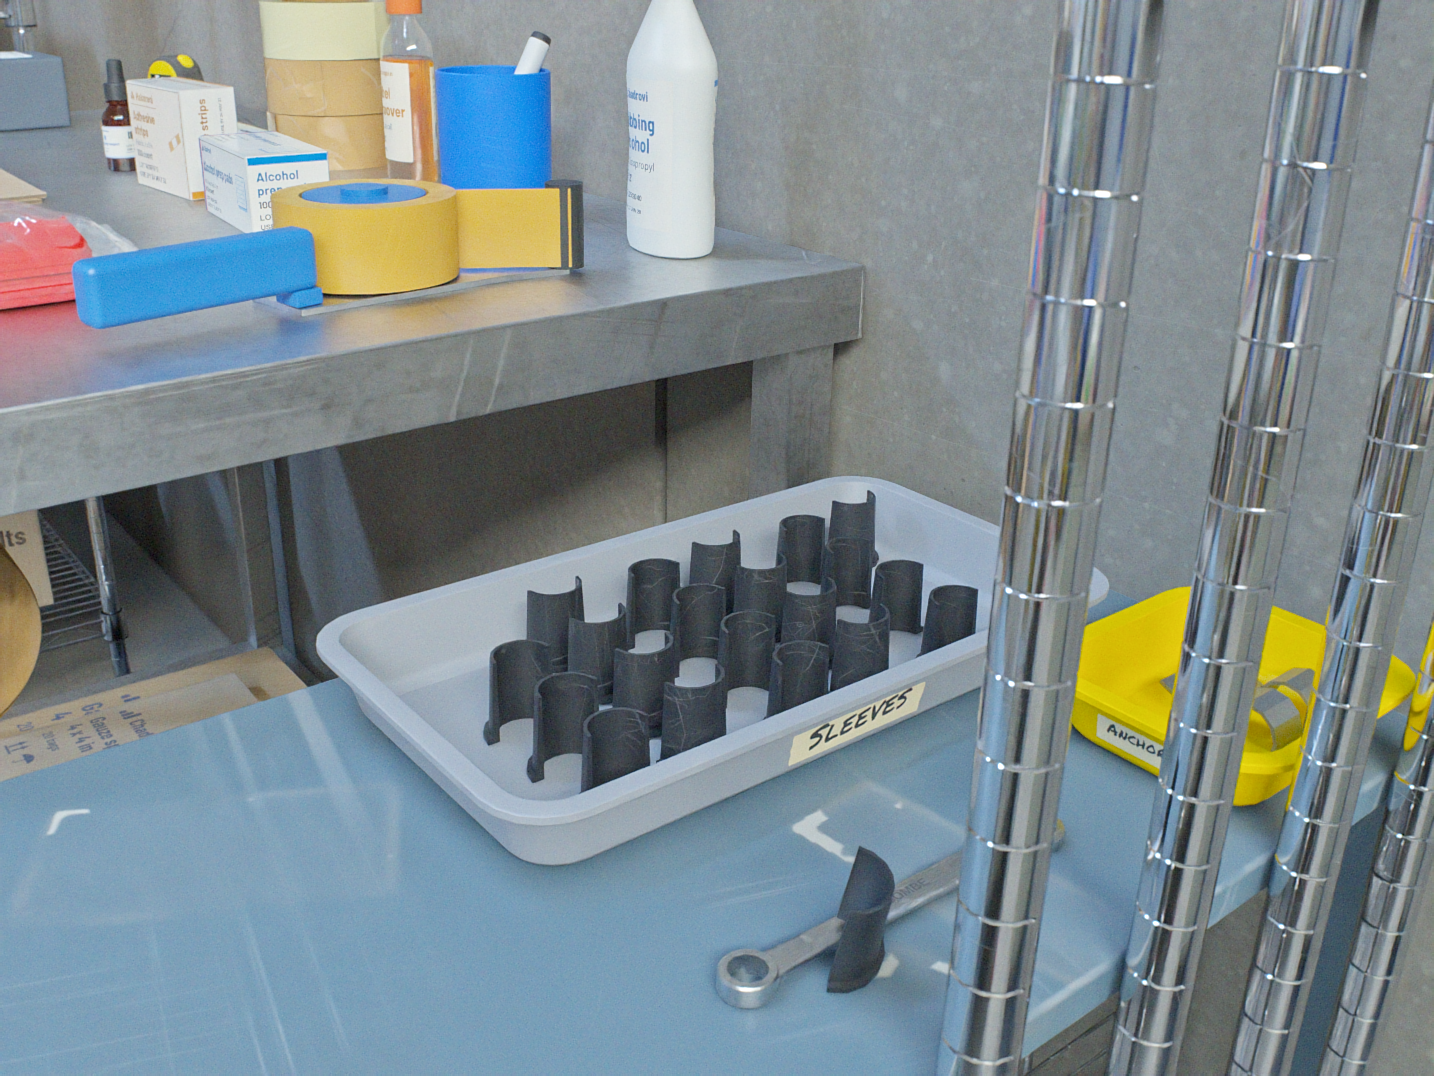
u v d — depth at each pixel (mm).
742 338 861
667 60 860
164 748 607
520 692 626
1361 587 491
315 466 1807
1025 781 372
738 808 576
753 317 861
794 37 926
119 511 2721
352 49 1199
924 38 838
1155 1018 481
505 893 521
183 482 2313
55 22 2323
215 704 1732
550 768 596
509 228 841
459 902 515
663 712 589
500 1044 449
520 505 1384
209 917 503
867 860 475
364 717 636
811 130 934
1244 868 545
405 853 542
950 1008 411
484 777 522
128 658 2051
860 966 472
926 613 672
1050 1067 959
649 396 1160
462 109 984
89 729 1668
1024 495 346
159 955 483
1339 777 516
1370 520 482
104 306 671
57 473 624
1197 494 760
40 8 2380
